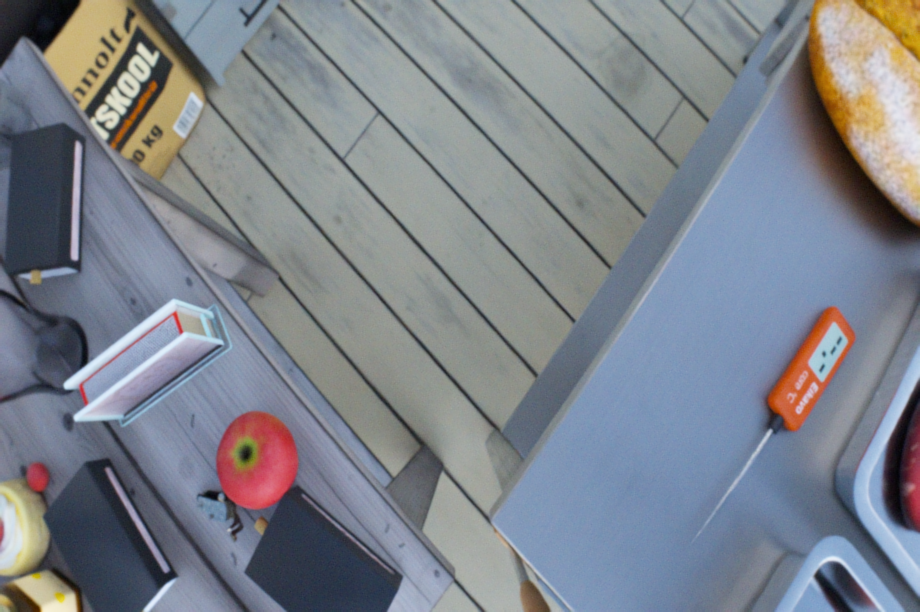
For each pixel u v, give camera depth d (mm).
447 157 1408
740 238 481
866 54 427
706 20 1430
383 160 1411
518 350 1355
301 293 1382
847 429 461
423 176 1404
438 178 1402
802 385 450
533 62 1428
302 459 501
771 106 493
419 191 1400
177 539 497
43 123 543
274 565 453
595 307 1160
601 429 468
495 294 1370
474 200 1395
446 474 1332
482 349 1357
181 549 496
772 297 475
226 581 492
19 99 525
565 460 466
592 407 470
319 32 1452
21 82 550
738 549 454
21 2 999
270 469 439
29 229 489
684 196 1179
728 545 455
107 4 983
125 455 507
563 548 459
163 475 503
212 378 511
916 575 384
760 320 473
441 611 1297
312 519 456
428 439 1339
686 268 480
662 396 469
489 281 1373
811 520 454
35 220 489
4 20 987
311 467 500
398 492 725
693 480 461
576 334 1155
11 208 492
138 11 1088
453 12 1448
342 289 1380
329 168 1412
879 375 465
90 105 1070
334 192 1405
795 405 448
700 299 477
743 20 1428
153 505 501
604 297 1161
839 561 392
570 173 1396
